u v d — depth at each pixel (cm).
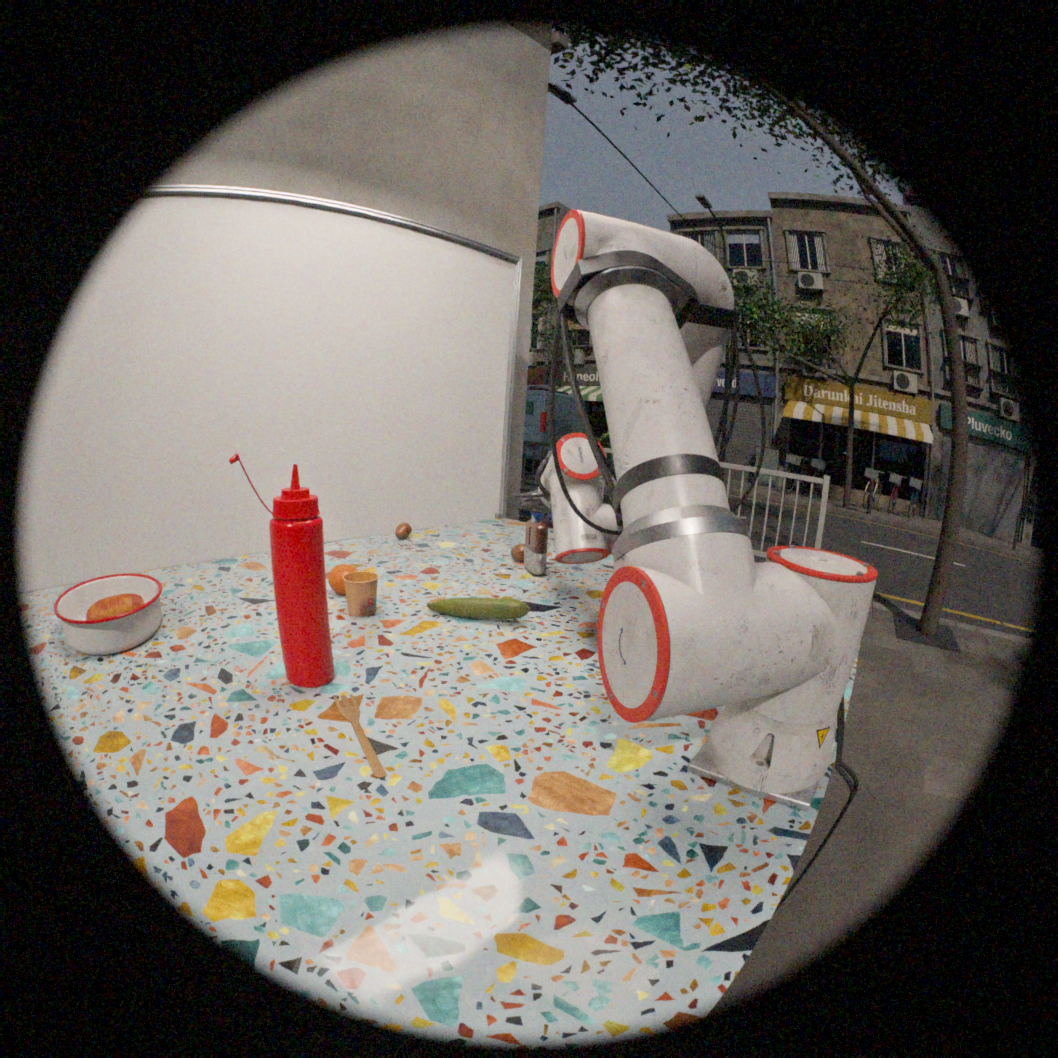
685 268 45.3
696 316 49.6
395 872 27.2
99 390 63.3
